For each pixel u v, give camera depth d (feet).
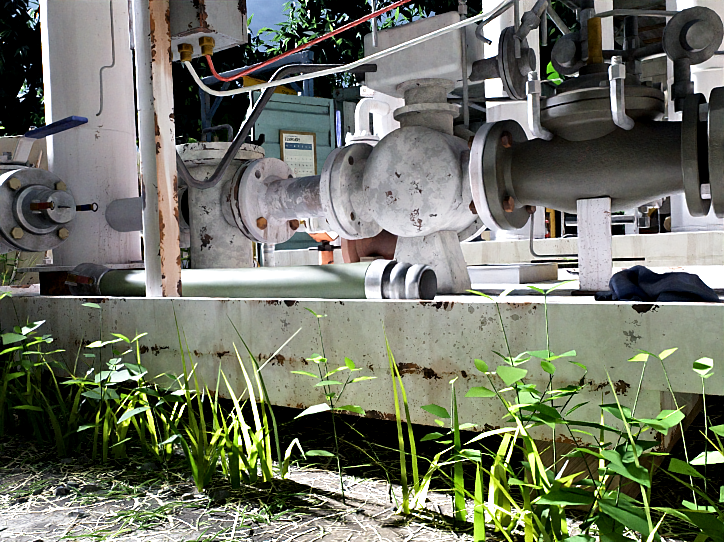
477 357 2.262
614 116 3.003
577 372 2.071
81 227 5.597
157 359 3.233
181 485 2.565
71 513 2.295
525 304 2.157
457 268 3.937
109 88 5.680
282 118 26.489
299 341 2.711
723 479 2.414
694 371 1.882
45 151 11.557
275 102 26.450
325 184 4.096
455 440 2.084
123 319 3.370
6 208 4.653
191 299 3.072
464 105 3.720
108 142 5.672
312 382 2.683
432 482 2.495
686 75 3.298
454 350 2.311
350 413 2.581
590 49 3.426
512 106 8.799
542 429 2.145
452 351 2.315
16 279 10.445
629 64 3.541
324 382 2.297
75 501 2.434
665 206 11.511
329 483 2.526
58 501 2.441
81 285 4.222
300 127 26.928
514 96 3.738
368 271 2.991
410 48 3.869
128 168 5.840
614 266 7.137
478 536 1.966
